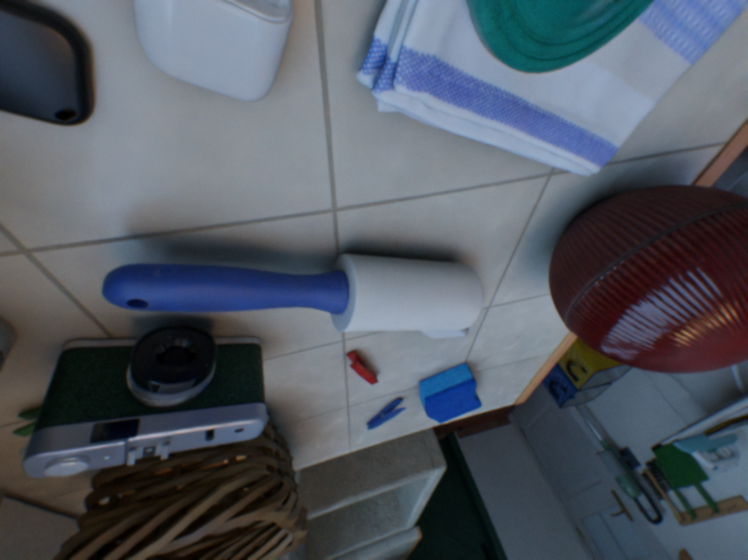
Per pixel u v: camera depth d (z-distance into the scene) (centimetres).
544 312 40.0
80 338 23.5
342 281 22.1
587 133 20.2
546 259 32.3
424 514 358.6
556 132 19.4
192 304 18.9
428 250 26.8
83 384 21.8
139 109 15.3
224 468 30.7
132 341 24.5
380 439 56.4
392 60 14.6
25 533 35.6
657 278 21.3
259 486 29.7
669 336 21.7
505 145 18.9
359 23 15.2
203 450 31.9
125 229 18.9
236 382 25.2
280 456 38.6
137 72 14.5
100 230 18.6
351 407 44.3
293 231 21.9
